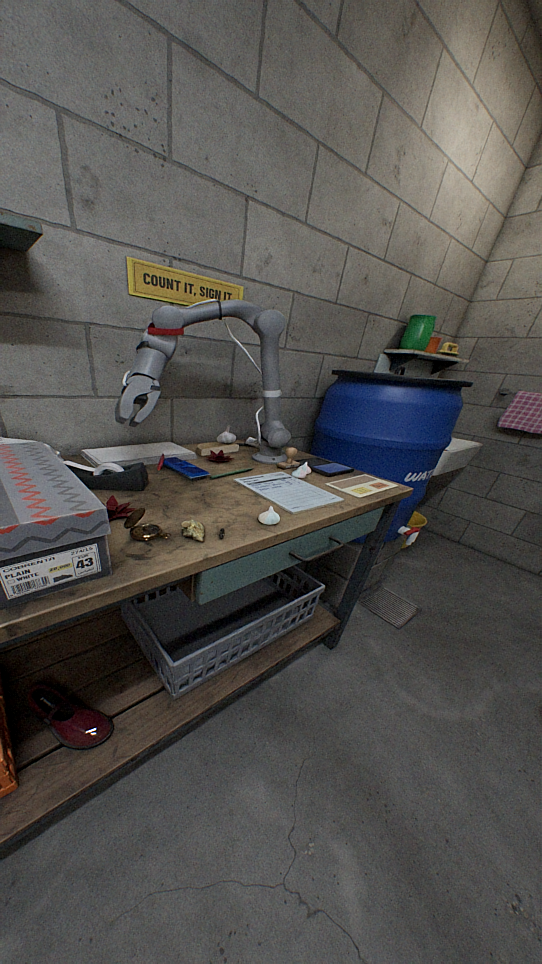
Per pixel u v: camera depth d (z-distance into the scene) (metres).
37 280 0.658
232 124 0.722
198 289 0.848
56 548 0.350
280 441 0.881
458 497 1.969
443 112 1.029
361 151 0.931
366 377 0.999
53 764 0.654
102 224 0.675
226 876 0.642
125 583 0.402
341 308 1.178
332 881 0.647
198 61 0.640
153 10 0.574
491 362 1.679
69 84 0.559
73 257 0.673
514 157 1.333
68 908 0.589
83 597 0.373
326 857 0.678
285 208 0.882
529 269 1.486
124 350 0.818
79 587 0.388
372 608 1.403
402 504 1.173
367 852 0.690
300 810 0.746
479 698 1.048
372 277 1.194
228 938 0.573
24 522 0.314
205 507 0.625
